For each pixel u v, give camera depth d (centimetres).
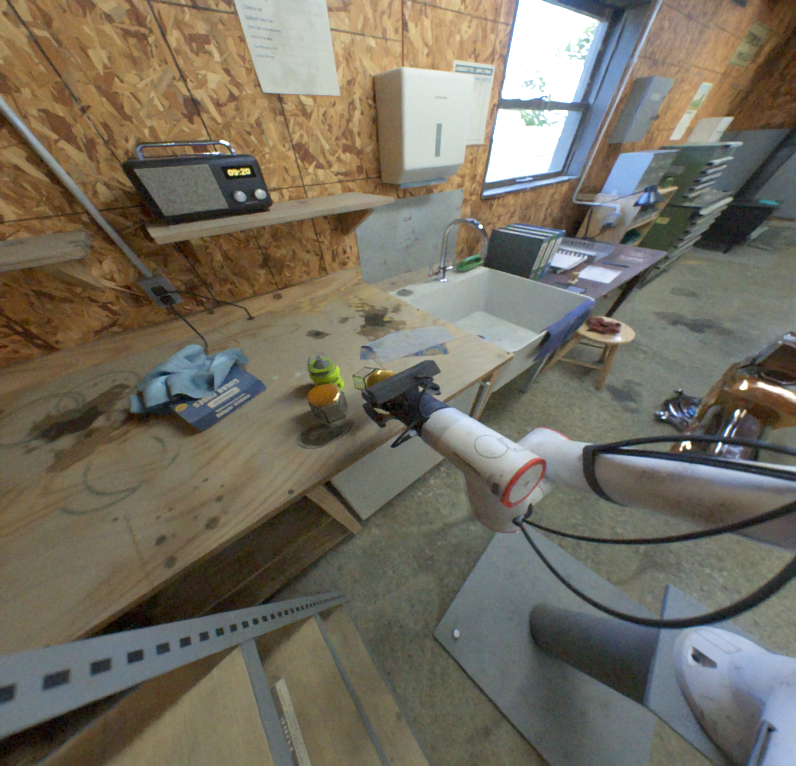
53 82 51.0
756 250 334.8
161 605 63.1
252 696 30.7
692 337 201.4
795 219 338.3
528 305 131.7
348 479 69.7
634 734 69.5
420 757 64.1
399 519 112.0
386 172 96.1
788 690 28.3
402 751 64.8
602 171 196.5
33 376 74.1
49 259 49.5
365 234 110.7
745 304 235.5
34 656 16.8
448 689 76.9
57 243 54.7
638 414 148.8
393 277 134.9
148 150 63.0
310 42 67.7
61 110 53.2
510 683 76.7
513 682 76.8
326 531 100.1
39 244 54.6
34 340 71.4
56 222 61.4
